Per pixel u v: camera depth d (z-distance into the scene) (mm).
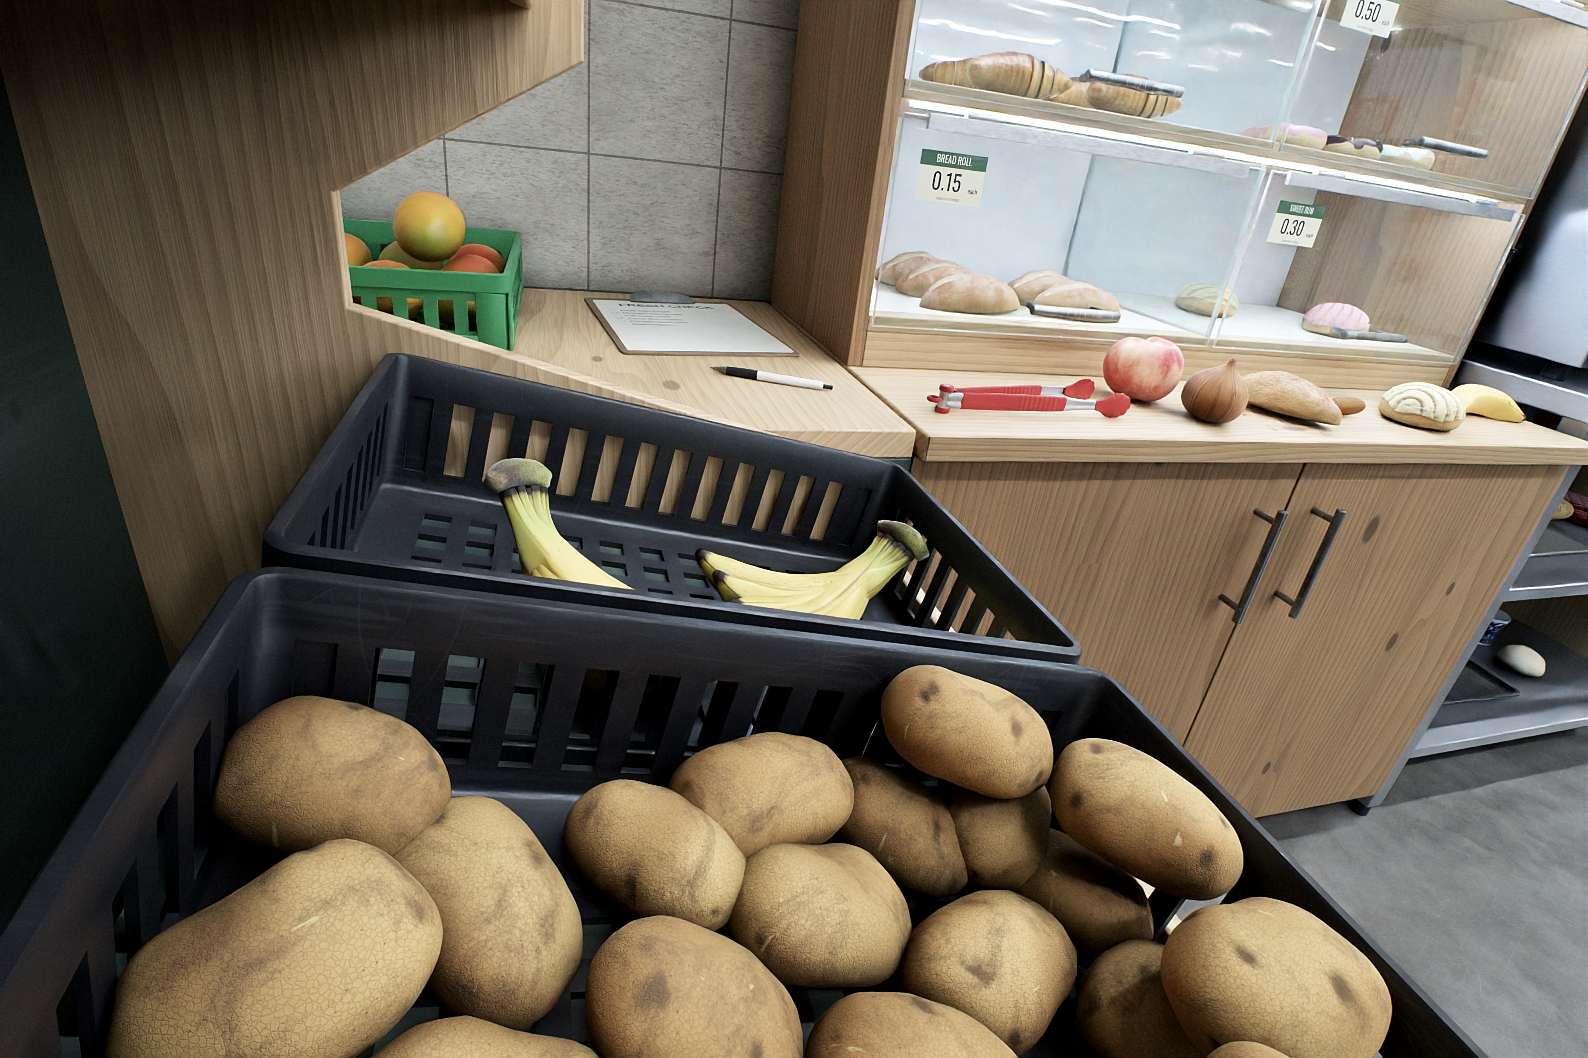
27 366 478
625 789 340
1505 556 1183
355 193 1083
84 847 184
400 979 231
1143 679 1072
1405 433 1007
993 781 364
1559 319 1166
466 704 428
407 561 339
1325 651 1162
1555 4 999
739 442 686
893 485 739
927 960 322
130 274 519
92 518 546
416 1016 281
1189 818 343
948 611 621
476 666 467
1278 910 304
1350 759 1331
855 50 921
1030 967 322
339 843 248
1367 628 1166
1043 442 809
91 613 541
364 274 785
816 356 1004
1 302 454
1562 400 1143
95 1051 207
